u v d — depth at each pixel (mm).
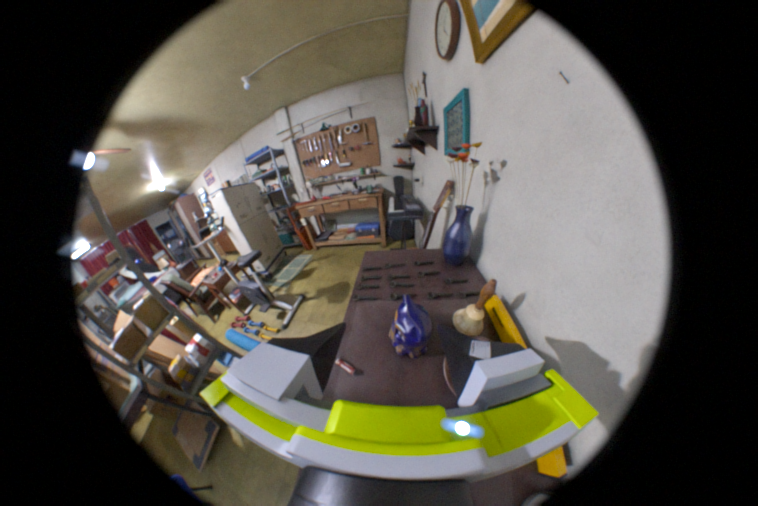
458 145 450
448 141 530
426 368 231
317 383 63
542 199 167
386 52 694
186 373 314
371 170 1964
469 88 255
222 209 1187
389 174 1964
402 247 1981
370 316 362
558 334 124
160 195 1528
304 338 81
